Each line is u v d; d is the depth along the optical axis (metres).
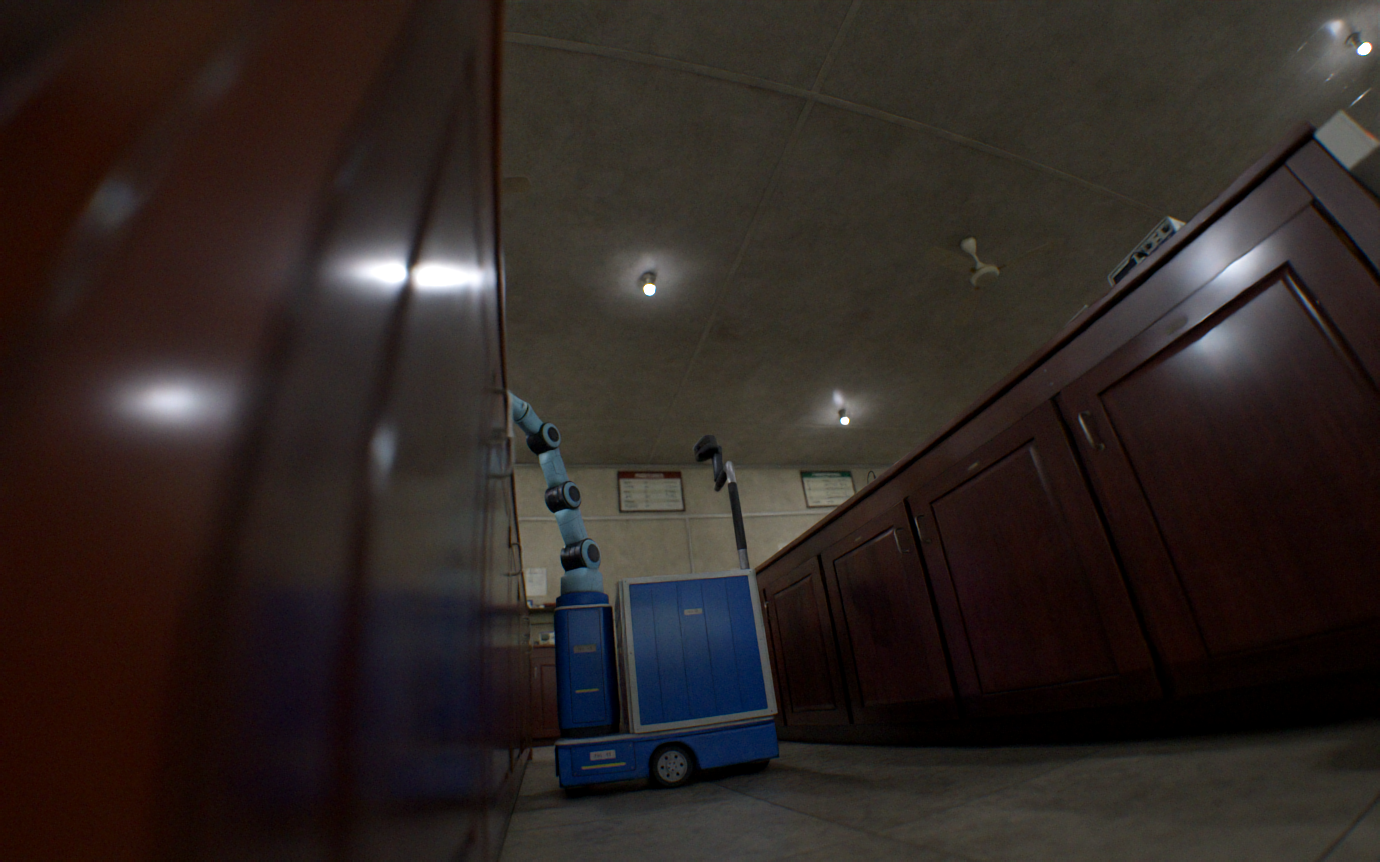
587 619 1.869
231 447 0.105
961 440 1.499
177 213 0.080
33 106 0.068
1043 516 1.202
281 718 0.121
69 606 0.058
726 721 1.658
